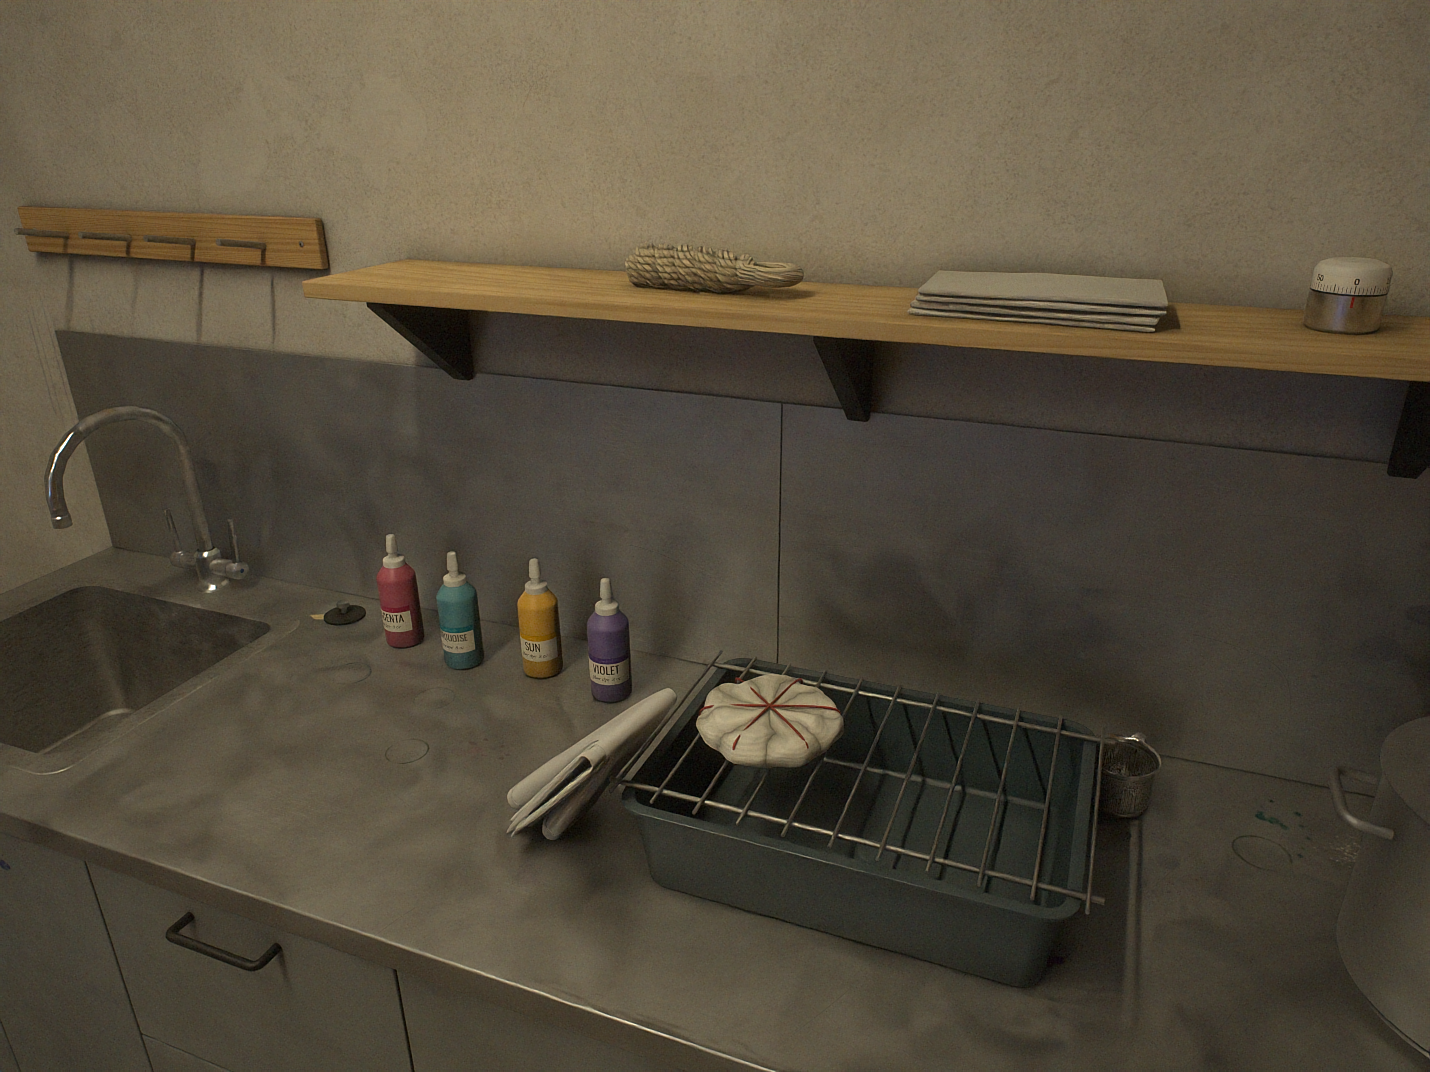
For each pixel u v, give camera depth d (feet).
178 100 4.721
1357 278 2.919
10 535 6.476
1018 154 3.493
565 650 4.919
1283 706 3.845
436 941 3.216
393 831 3.704
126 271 5.247
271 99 4.531
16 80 5.041
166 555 5.947
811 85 3.660
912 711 3.881
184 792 3.922
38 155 5.173
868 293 3.676
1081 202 3.476
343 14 4.244
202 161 4.801
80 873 3.983
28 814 3.806
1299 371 2.833
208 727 4.330
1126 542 3.834
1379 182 3.146
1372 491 3.458
